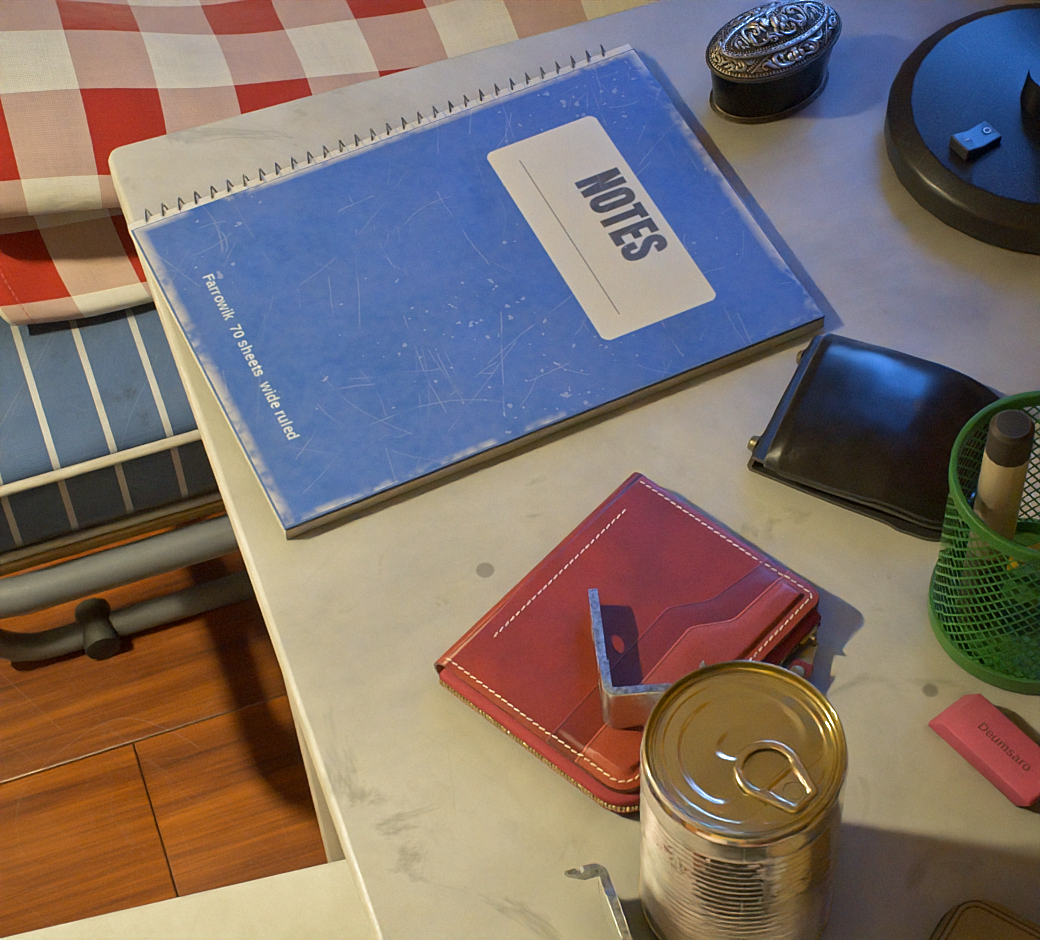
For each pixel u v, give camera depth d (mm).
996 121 1201
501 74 1270
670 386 1147
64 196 1543
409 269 1185
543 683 1042
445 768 1036
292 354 1158
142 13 1621
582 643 1053
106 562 1590
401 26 1627
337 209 1209
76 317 1589
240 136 1251
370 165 1225
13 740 1927
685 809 900
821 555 1091
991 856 1004
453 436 1126
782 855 903
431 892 1004
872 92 1252
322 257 1191
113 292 1592
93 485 1558
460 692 1046
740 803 901
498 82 1266
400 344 1159
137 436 1551
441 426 1130
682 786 906
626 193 1208
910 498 1090
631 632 1055
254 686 1946
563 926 993
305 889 1336
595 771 1015
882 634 1066
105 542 1606
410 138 1235
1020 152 1190
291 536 1106
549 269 1182
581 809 1023
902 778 1026
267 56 1599
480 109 1244
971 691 1049
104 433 1550
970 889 996
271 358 1157
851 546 1093
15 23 1580
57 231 1598
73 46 1571
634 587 1068
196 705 1939
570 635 1055
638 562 1076
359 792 1031
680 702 926
